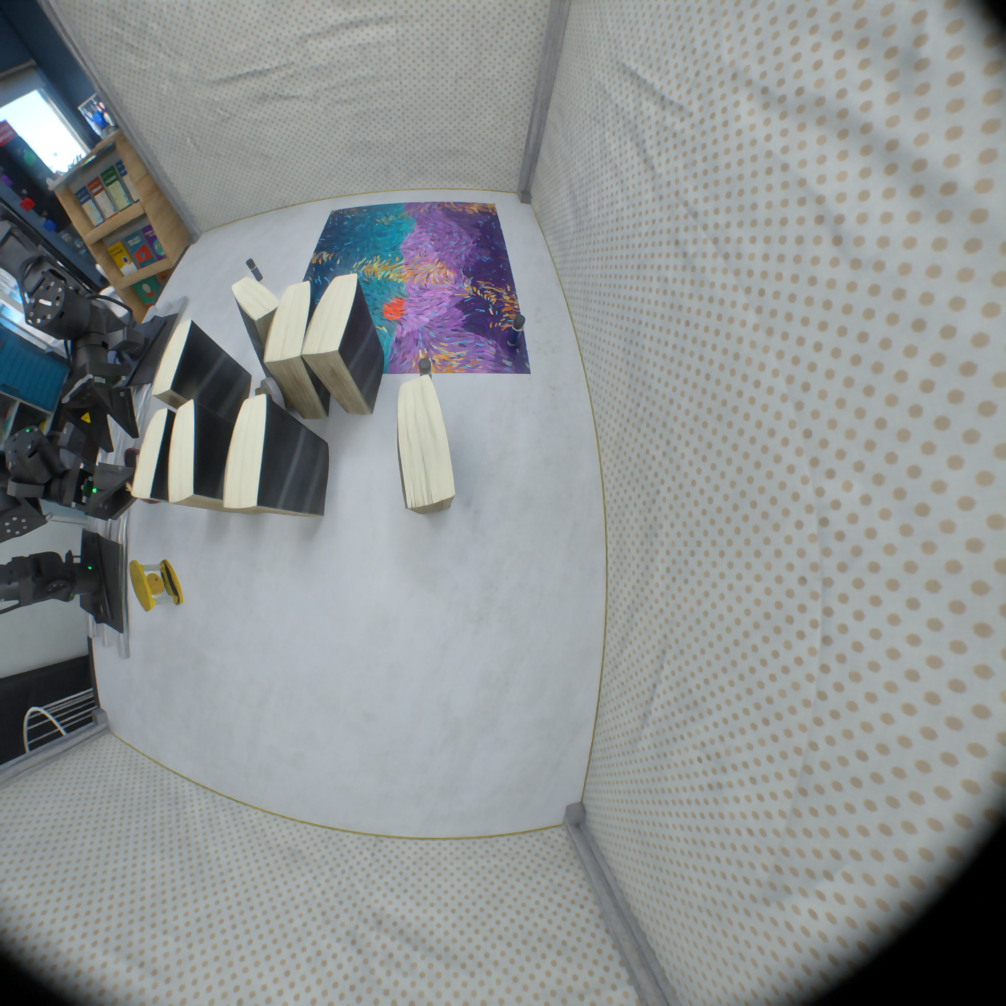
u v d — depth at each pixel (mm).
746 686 98
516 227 602
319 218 626
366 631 345
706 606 171
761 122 70
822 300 80
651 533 280
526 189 625
